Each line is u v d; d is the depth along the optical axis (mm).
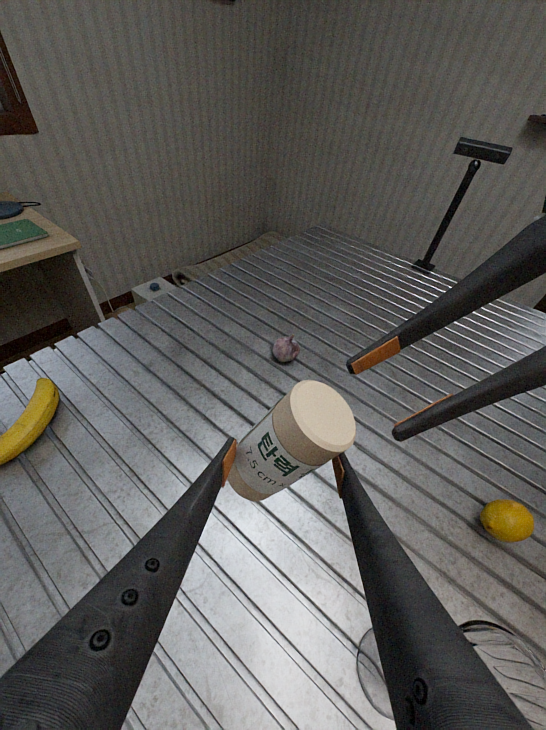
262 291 768
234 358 599
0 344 1435
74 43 1088
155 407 503
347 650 313
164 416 496
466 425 542
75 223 1413
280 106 1931
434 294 842
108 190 1447
